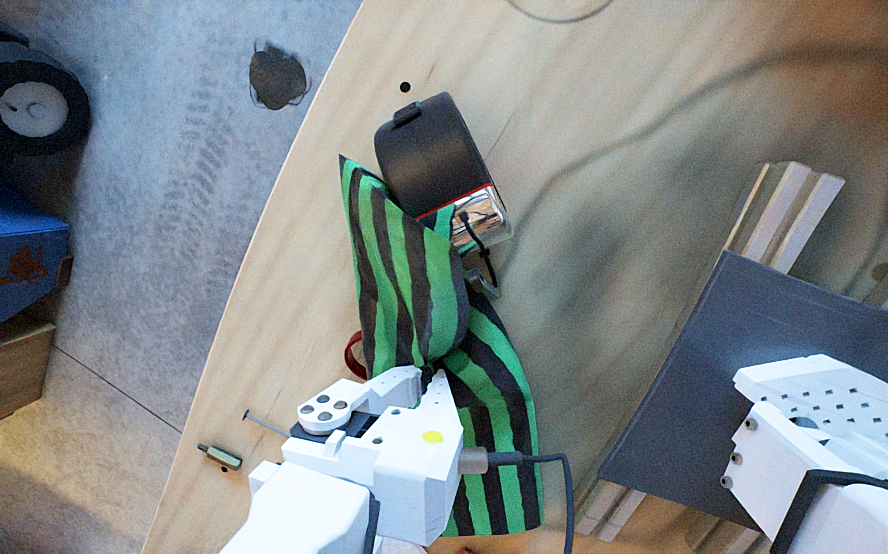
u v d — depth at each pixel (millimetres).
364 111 232
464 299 175
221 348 292
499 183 232
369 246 205
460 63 218
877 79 187
